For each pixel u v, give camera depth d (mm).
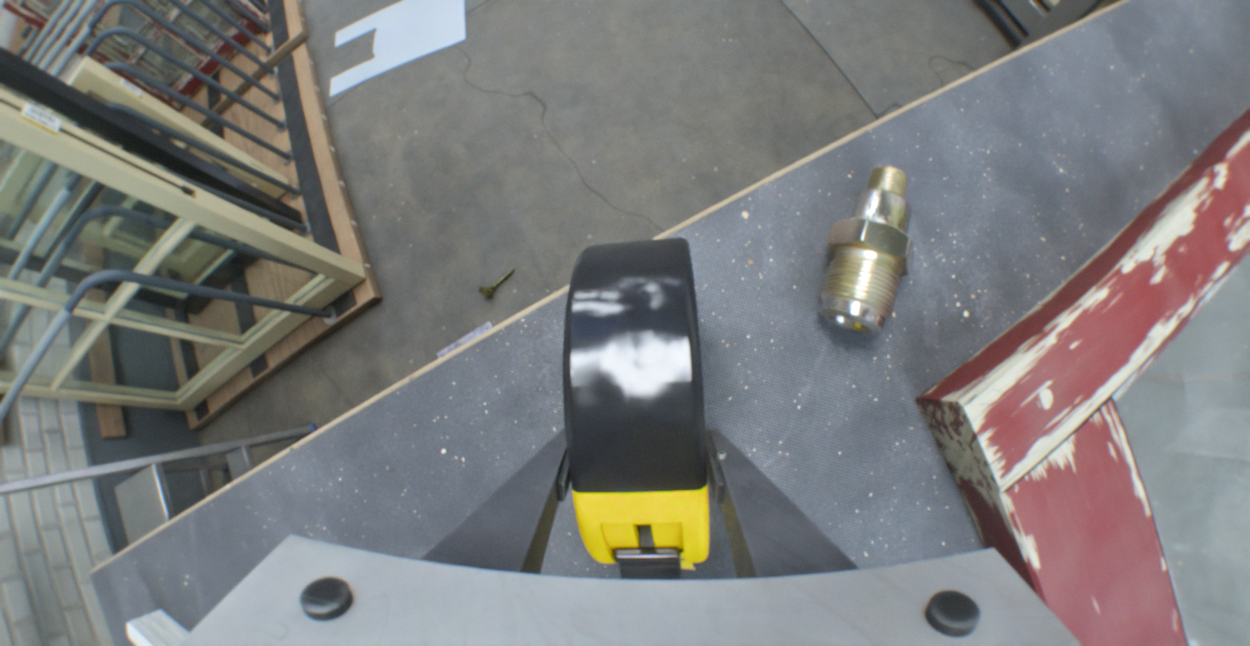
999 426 152
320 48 1434
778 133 1113
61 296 642
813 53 1123
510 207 1206
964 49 1049
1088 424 143
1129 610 125
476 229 1215
